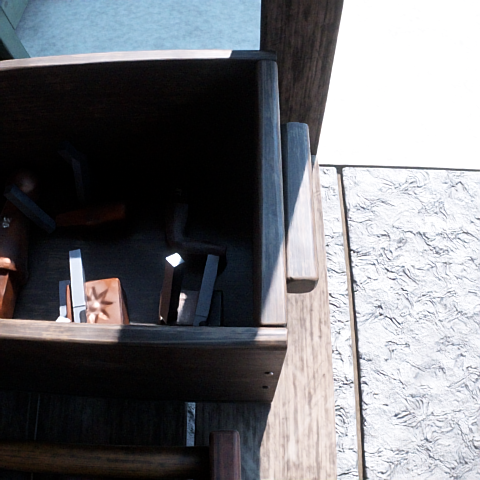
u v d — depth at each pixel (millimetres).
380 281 697
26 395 406
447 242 725
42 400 404
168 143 448
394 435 600
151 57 363
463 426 602
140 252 454
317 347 428
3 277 406
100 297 404
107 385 355
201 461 334
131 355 281
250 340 267
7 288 405
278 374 315
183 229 442
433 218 744
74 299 390
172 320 401
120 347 267
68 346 270
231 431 327
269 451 388
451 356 646
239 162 473
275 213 302
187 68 370
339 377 636
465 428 601
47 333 267
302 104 458
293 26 380
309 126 485
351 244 725
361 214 746
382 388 628
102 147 451
